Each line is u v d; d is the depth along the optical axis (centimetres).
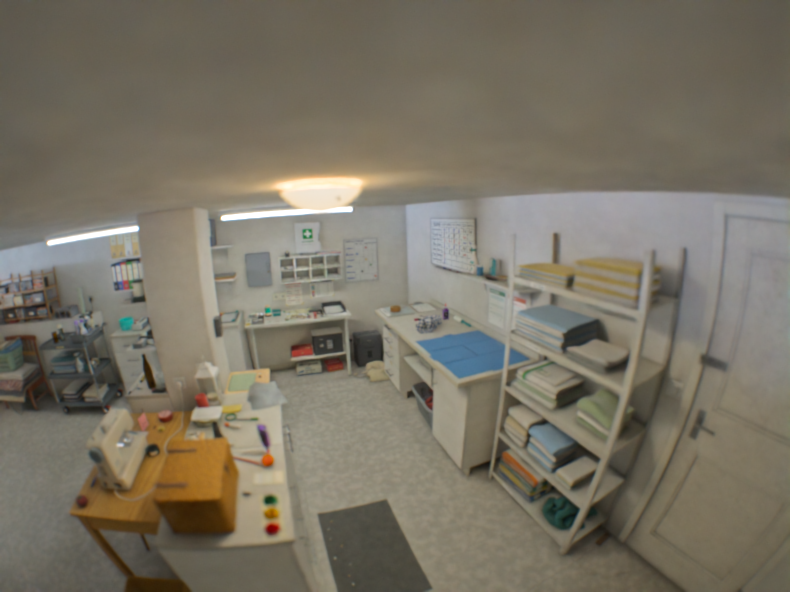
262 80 25.6
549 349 157.0
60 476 154.8
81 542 105.9
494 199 248.1
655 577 89.9
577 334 153.0
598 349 140.1
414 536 164.9
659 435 118.8
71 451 189.9
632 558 110.3
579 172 87.2
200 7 12.8
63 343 245.6
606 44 17.0
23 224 82.0
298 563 91.9
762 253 71.1
